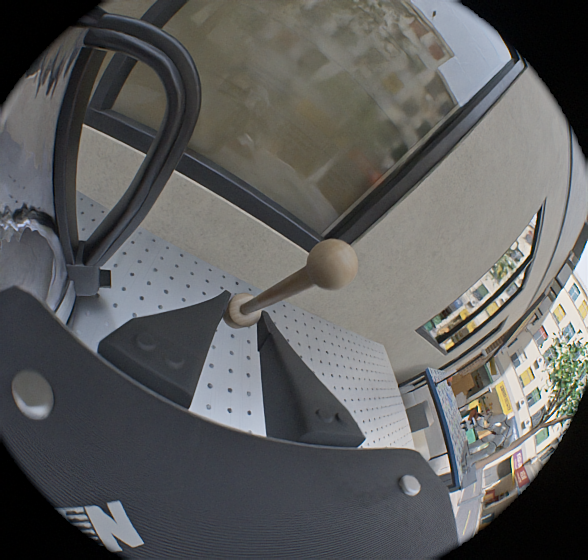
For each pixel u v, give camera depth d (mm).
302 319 389
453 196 414
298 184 558
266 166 514
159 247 261
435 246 541
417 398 2793
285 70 324
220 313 76
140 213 111
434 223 479
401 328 898
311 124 435
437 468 1627
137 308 187
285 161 508
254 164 506
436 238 519
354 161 511
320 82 349
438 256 574
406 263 582
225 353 233
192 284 266
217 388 194
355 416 296
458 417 1298
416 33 166
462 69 204
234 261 522
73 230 92
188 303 242
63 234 79
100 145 255
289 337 331
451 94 298
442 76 260
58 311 87
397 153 486
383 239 511
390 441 297
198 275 284
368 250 534
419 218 467
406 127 421
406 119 403
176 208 403
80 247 112
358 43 248
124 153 289
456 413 1310
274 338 84
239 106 387
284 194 577
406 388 2718
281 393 51
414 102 357
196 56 261
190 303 244
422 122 400
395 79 315
